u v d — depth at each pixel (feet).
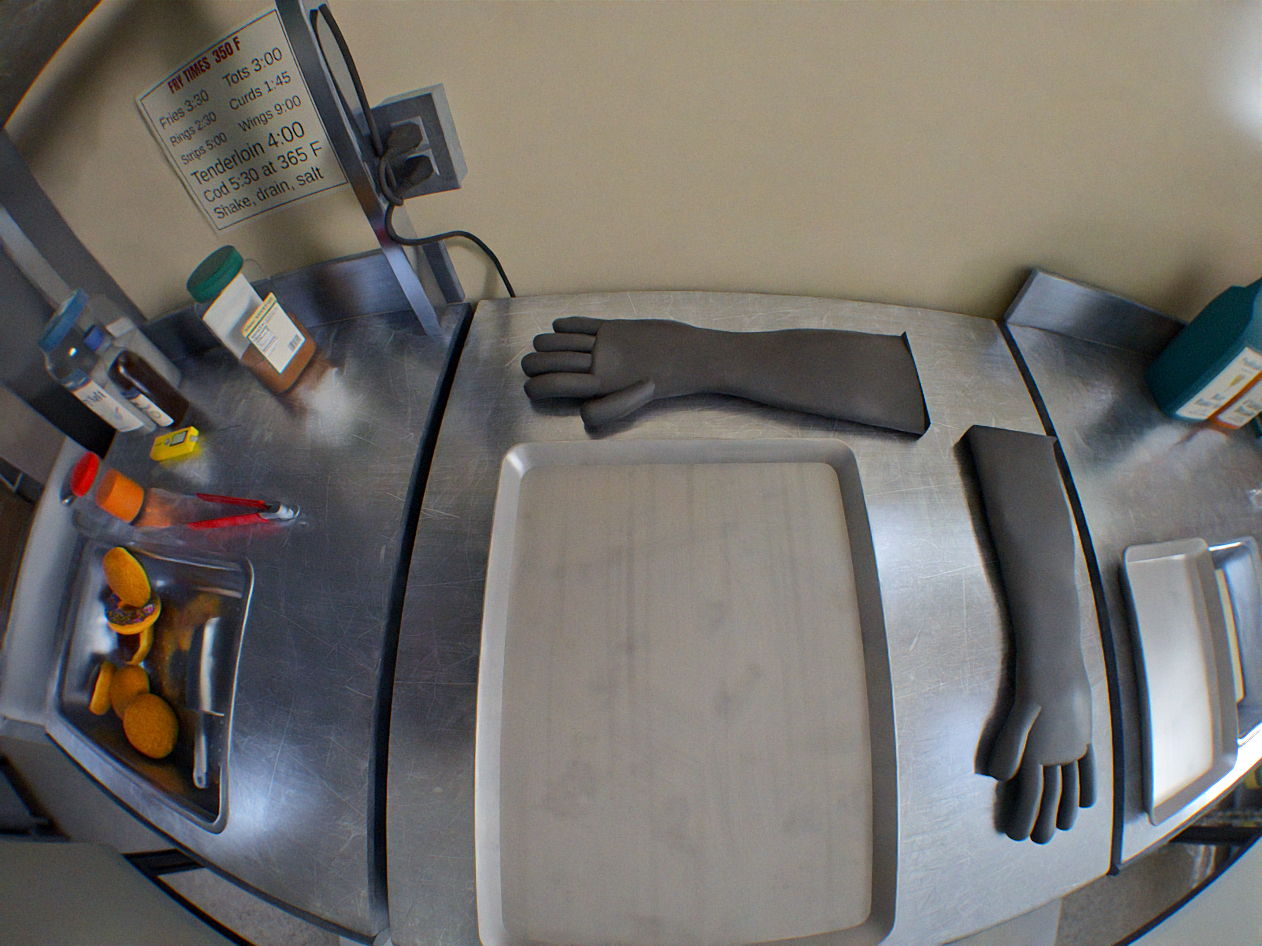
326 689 1.150
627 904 0.909
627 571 1.310
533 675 1.186
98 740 0.965
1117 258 1.389
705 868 0.952
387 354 1.712
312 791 1.005
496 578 1.250
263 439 1.558
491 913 0.856
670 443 1.400
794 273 1.844
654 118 1.247
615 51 1.027
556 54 1.025
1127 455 1.447
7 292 0.954
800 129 1.248
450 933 0.847
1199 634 1.065
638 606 1.266
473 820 0.944
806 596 1.265
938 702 1.112
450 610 1.267
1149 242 1.238
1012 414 1.533
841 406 1.447
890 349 1.537
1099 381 1.628
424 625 1.246
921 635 1.200
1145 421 1.530
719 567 1.309
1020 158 1.145
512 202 1.535
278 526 1.387
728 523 1.366
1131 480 1.393
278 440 1.551
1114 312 1.536
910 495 1.393
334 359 1.723
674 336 1.562
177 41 0.550
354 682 1.164
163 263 1.398
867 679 1.145
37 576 1.416
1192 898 0.613
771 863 0.950
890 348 1.540
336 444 1.529
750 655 1.200
